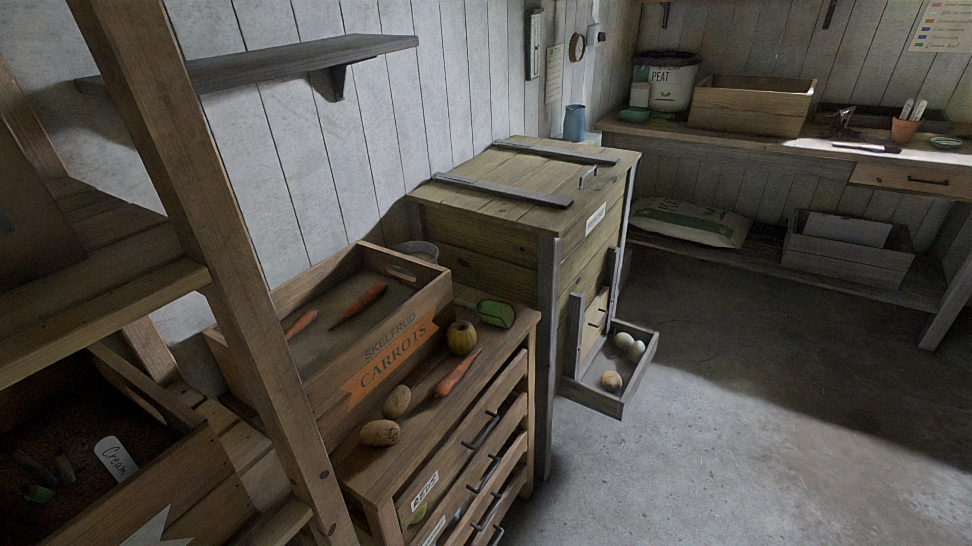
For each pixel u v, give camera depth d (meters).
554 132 2.100
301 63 0.768
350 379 0.872
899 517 1.529
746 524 1.526
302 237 1.099
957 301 1.994
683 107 2.532
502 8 1.522
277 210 1.023
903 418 1.842
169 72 0.372
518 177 1.410
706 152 2.249
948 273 2.449
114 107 0.737
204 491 0.566
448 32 1.335
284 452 0.607
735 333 2.287
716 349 2.200
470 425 1.059
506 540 1.513
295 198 1.053
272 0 0.896
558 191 1.309
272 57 0.793
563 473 1.701
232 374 0.941
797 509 1.560
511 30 1.599
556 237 1.123
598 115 2.503
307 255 1.127
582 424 1.876
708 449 1.759
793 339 2.235
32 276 0.428
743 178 2.749
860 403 1.909
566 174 1.412
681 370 2.098
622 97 2.755
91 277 0.432
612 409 1.478
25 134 0.623
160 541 0.536
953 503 1.562
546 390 1.423
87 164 0.727
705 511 1.565
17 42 0.634
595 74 2.318
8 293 0.415
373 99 1.167
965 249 2.366
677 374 2.079
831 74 2.317
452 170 1.484
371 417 0.947
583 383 1.512
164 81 0.371
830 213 2.432
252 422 0.956
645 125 2.353
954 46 2.056
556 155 1.542
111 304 0.394
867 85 2.266
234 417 0.798
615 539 1.502
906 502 1.569
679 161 2.899
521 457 1.512
